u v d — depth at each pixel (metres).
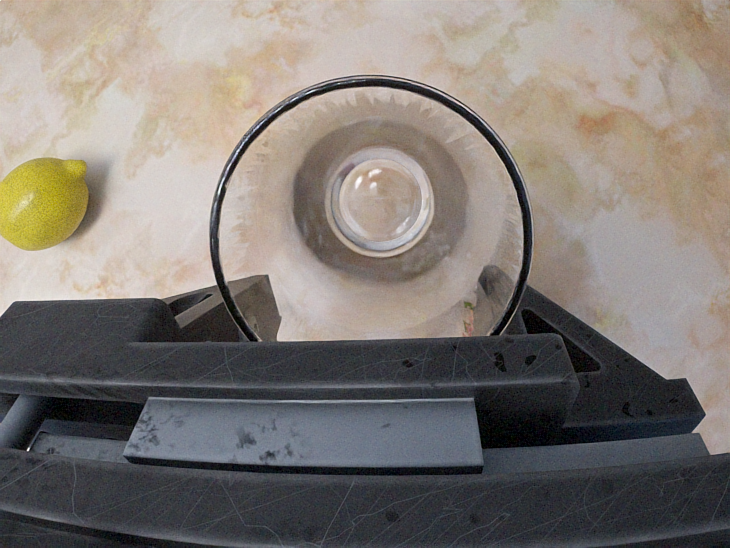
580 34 0.363
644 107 0.362
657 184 0.363
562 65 0.364
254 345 0.051
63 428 0.058
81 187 0.344
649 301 0.365
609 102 0.363
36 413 0.053
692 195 0.362
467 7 0.365
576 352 0.078
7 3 0.378
